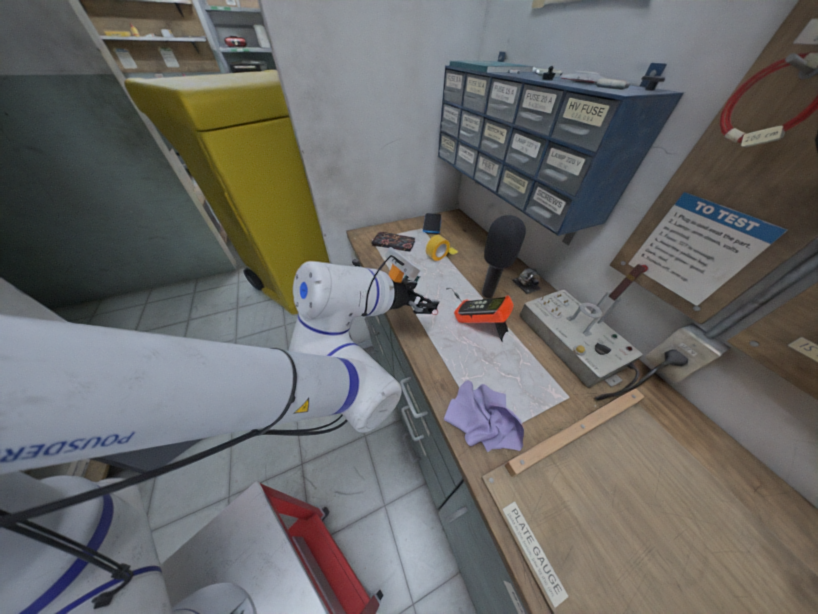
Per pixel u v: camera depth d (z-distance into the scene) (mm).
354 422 394
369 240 1022
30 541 285
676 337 546
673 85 475
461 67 733
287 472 1232
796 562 398
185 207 1821
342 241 1130
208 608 435
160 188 1699
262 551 544
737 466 499
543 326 679
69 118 1363
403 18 735
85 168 1504
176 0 2818
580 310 654
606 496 451
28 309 912
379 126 892
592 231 687
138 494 459
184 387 189
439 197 1183
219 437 1331
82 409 145
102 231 1724
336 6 668
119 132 1466
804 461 458
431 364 639
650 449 505
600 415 519
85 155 1471
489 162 739
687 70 454
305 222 1644
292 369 283
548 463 484
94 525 336
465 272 895
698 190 467
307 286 423
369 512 1135
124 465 1091
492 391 585
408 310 764
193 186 2248
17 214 1516
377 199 1067
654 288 573
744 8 385
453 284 845
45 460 143
